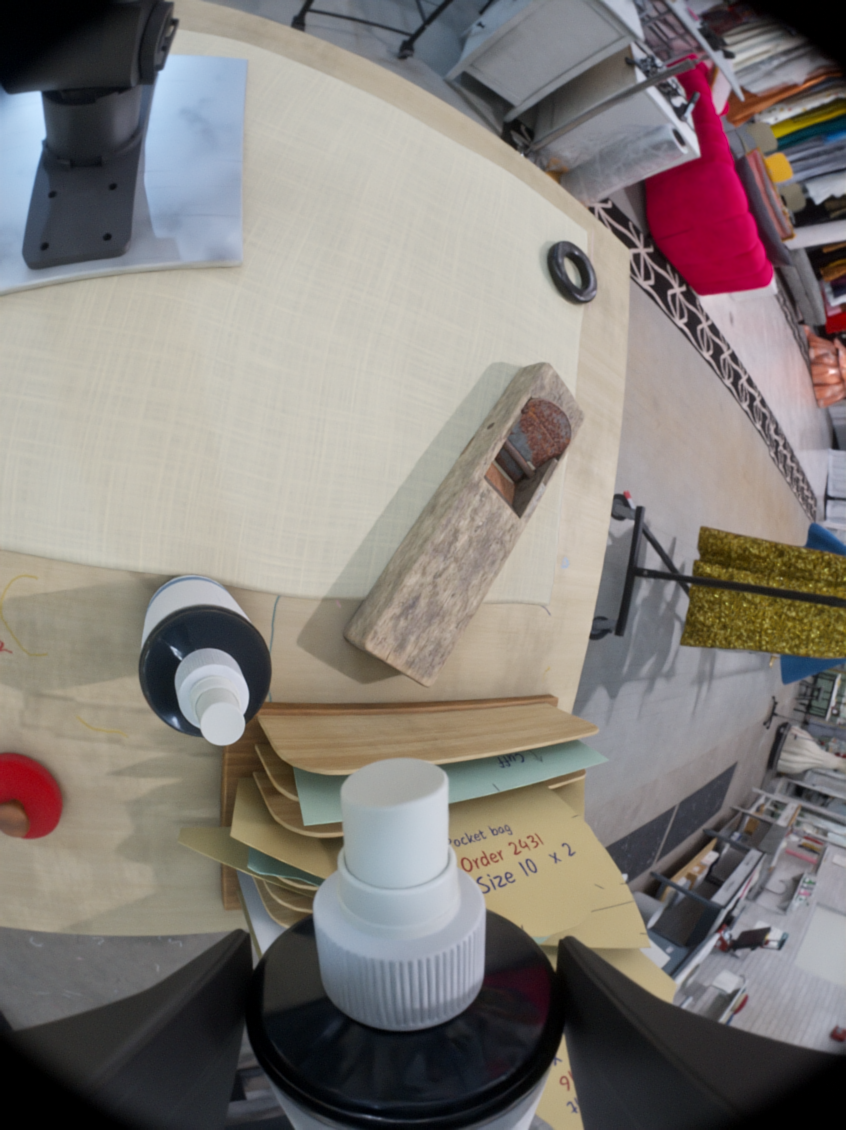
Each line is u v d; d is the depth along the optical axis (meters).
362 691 0.323
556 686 0.451
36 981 0.684
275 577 0.279
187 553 0.246
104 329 0.197
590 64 0.965
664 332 2.169
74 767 0.209
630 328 1.963
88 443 0.204
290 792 0.220
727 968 2.273
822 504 5.972
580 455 0.433
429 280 0.315
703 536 1.823
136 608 0.231
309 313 0.268
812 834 4.270
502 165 0.342
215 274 0.228
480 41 0.989
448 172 0.309
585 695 2.009
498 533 0.334
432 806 0.052
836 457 6.267
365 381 0.297
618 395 0.464
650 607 2.270
